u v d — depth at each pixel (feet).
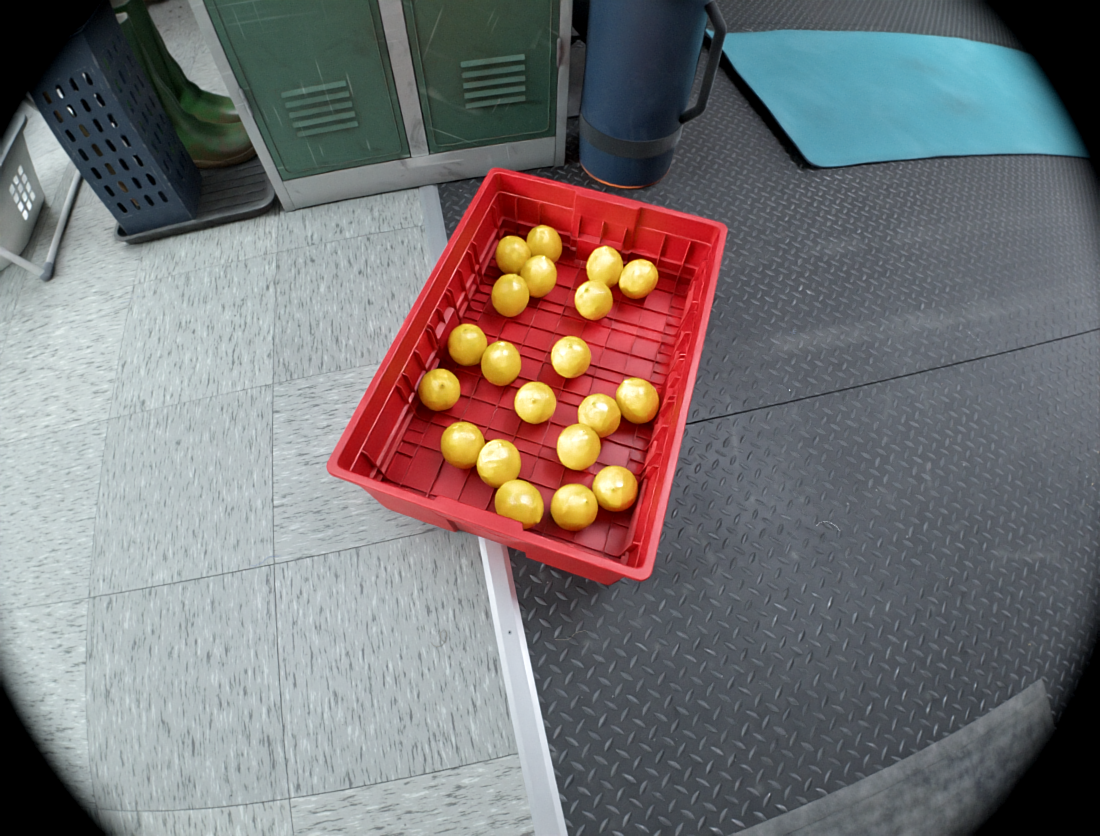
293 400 2.799
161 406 2.775
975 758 1.984
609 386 2.698
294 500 2.547
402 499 1.964
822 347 2.990
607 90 2.987
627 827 1.944
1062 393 2.877
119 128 2.662
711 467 2.648
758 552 2.454
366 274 3.200
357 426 2.108
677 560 2.436
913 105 4.170
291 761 2.028
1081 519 2.505
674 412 2.252
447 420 2.595
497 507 2.241
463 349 2.535
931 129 4.010
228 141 3.551
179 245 3.328
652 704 2.158
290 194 3.336
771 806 1.968
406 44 2.695
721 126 3.921
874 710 2.127
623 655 2.248
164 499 2.533
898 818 1.898
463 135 3.279
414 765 2.041
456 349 2.545
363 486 1.994
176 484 2.571
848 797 1.961
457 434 2.293
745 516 2.534
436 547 2.453
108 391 2.815
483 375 2.716
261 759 2.025
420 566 2.412
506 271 2.890
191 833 1.866
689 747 2.080
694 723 2.123
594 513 2.198
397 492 1.970
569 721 2.128
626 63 2.792
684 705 2.155
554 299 2.949
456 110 3.116
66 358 2.919
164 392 2.815
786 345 2.992
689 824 1.946
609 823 1.951
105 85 2.422
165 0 5.226
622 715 2.139
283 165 3.137
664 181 3.609
